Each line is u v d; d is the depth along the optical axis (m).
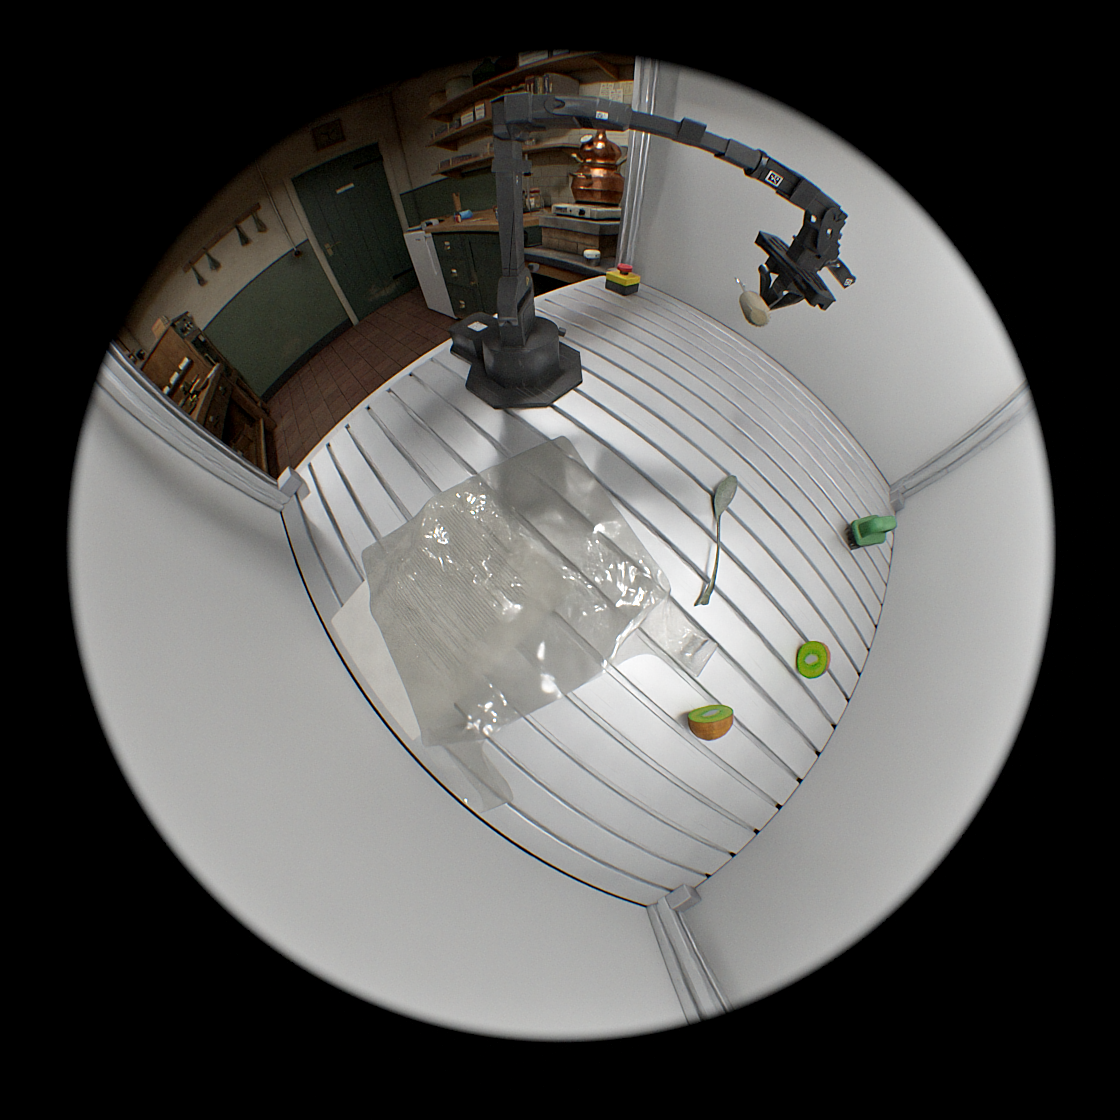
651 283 0.559
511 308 0.276
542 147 0.350
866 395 0.327
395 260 1.563
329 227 0.723
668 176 0.216
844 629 0.301
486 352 0.360
